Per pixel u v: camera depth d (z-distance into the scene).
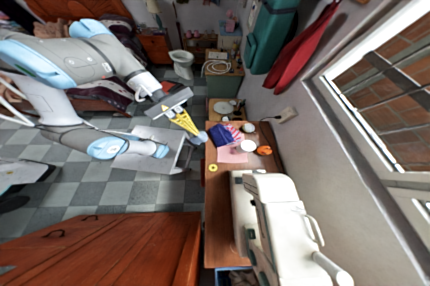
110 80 1.203
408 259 0.223
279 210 0.252
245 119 1.082
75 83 0.157
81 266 0.456
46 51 0.126
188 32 1.629
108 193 1.097
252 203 0.304
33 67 0.121
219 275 0.761
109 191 1.105
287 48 0.441
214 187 0.512
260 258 0.262
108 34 0.172
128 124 1.477
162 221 0.812
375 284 0.267
